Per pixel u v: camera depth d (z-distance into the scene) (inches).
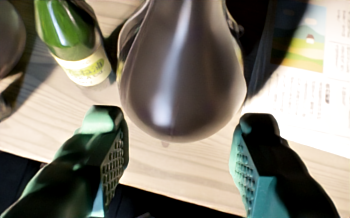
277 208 3.51
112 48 17.56
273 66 16.26
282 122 15.32
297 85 15.96
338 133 15.22
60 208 3.17
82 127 4.68
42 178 3.58
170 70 9.27
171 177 15.42
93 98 16.60
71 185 3.50
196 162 15.69
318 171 15.71
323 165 15.81
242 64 11.77
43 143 15.78
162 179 15.38
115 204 48.62
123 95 11.37
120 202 48.96
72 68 13.53
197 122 10.99
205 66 9.25
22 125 16.04
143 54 9.44
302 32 16.95
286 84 15.96
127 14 18.28
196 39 8.34
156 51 9.01
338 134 15.20
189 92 9.84
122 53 11.18
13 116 16.17
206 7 7.30
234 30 11.26
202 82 9.66
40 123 16.09
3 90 16.60
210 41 8.62
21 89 16.65
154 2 8.19
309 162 15.84
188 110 10.42
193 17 7.58
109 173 4.19
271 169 3.85
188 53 8.73
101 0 18.54
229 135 16.17
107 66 15.00
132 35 10.51
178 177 15.43
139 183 15.29
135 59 9.84
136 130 16.12
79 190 3.55
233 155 5.02
